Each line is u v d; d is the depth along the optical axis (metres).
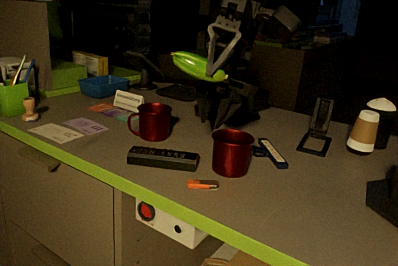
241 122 1.025
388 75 6.431
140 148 0.763
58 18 1.761
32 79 1.136
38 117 0.959
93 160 0.756
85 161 0.752
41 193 0.904
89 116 1.018
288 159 0.824
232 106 0.730
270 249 0.525
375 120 0.842
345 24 10.989
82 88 1.208
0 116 0.972
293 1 7.107
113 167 0.732
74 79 1.245
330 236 0.559
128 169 0.727
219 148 0.705
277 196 0.664
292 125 1.056
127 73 1.502
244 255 1.114
